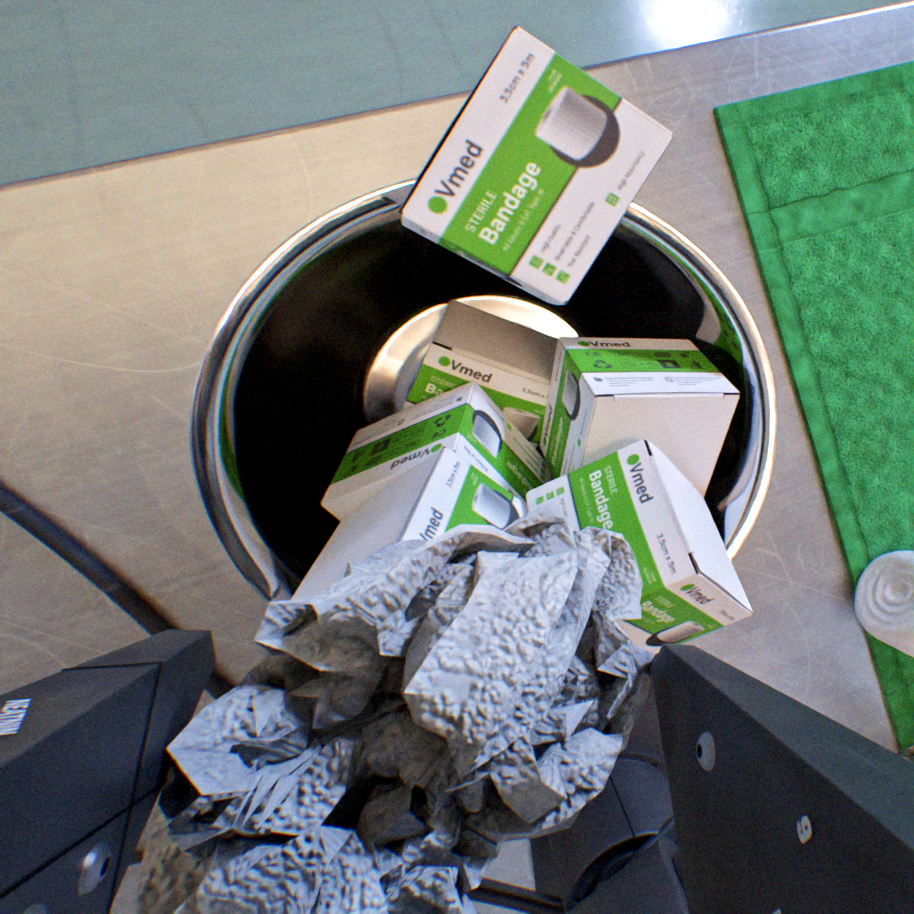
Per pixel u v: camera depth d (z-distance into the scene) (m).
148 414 0.273
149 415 0.273
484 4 1.062
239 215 0.273
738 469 0.246
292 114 1.010
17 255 0.255
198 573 0.286
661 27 1.140
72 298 0.261
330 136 0.278
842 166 0.337
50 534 0.264
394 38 1.034
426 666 0.114
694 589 0.189
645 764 0.337
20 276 0.256
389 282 0.263
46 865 0.077
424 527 0.177
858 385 0.356
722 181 0.325
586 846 0.288
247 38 0.982
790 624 0.369
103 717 0.086
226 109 0.987
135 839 0.102
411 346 0.296
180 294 0.271
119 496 0.274
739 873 0.097
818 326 0.345
